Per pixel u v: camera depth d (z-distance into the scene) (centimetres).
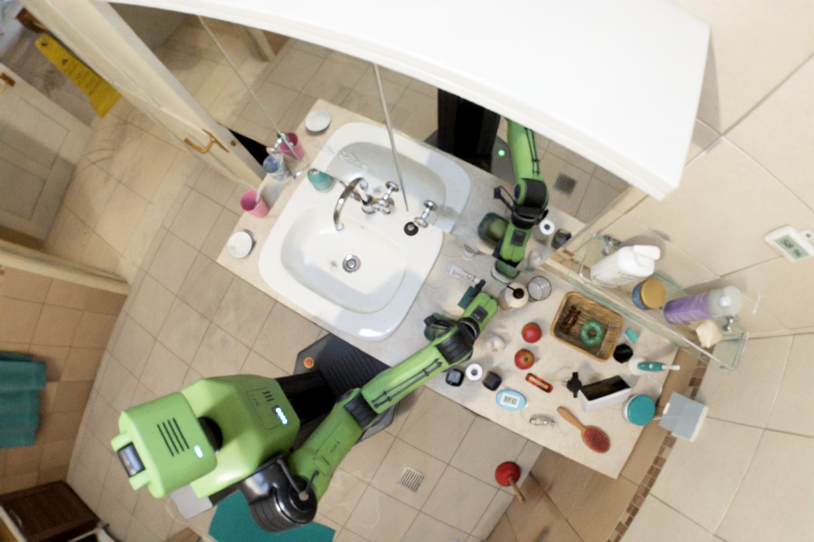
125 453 39.9
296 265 138.5
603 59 27.0
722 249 61.0
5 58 289.7
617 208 72.0
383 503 197.1
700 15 27.4
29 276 139.8
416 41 27.8
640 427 116.3
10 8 320.2
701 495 72.6
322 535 194.5
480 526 192.5
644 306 79.0
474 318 99.4
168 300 220.2
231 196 227.9
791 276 52.1
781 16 20.7
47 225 230.2
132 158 238.3
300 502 62.8
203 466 44.0
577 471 145.5
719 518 62.2
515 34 27.6
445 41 27.7
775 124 31.9
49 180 218.8
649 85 26.5
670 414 105.7
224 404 62.4
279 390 82.9
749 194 44.8
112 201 234.0
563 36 27.4
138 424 39.9
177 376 212.7
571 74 26.8
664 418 103.7
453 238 128.8
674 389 110.6
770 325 71.1
